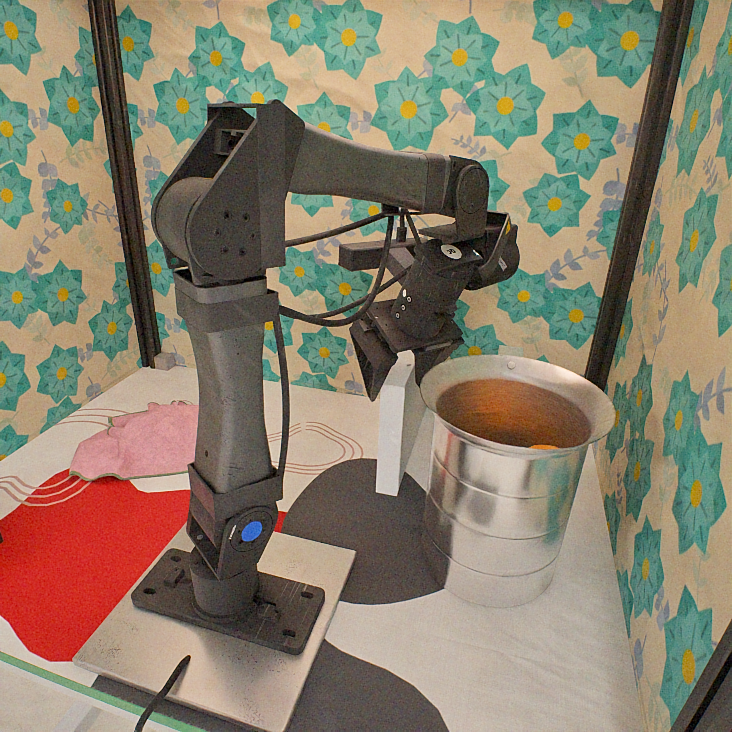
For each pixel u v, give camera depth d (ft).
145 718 1.339
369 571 1.908
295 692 1.449
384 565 1.936
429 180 1.500
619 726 1.404
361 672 1.547
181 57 2.576
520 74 2.213
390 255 1.983
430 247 1.741
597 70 2.127
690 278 1.606
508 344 2.734
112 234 2.939
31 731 3.523
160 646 1.561
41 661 1.526
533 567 1.696
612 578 1.896
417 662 1.582
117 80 2.680
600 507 2.258
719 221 1.429
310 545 1.970
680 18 1.908
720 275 1.379
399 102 2.394
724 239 1.381
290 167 1.182
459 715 1.434
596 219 2.369
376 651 1.613
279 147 1.145
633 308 2.256
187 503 2.210
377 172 1.374
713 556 1.182
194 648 1.561
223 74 2.557
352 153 1.304
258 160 1.125
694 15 1.850
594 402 1.714
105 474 2.281
